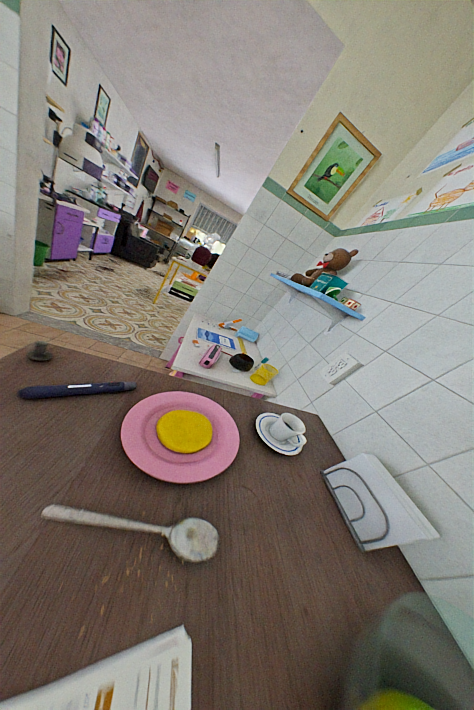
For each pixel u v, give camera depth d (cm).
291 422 46.0
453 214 58.8
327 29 73.0
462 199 58.8
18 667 13.5
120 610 17.1
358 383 57.3
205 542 23.3
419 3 70.5
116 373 40.2
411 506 30.8
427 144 86.7
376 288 69.6
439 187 68.6
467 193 58.4
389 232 78.4
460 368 40.1
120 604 17.4
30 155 91.5
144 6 131.0
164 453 30.1
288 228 112.1
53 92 192.3
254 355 115.2
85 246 305.4
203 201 517.7
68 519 20.1
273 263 123.7
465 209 56.2
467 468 33.0
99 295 216.6
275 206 105.1
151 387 41.2
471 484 31.8
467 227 53.2
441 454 36.3
